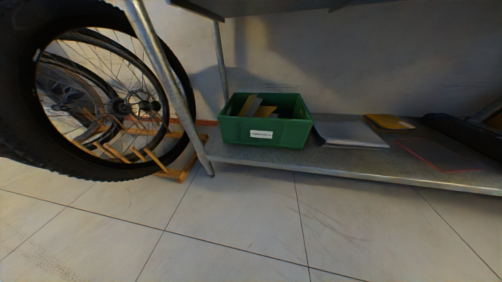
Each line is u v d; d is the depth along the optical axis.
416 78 0.621
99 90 1.077
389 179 0.425
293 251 0.433
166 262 0.427
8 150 0.359
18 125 0.257
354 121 0.640
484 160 0.450
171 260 0.430
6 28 0.238
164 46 0.594
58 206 0.601
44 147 0.289
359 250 0.427
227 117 0.481
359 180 0.631
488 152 0.456
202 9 0.355
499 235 0.440
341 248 0.433
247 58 0.698
